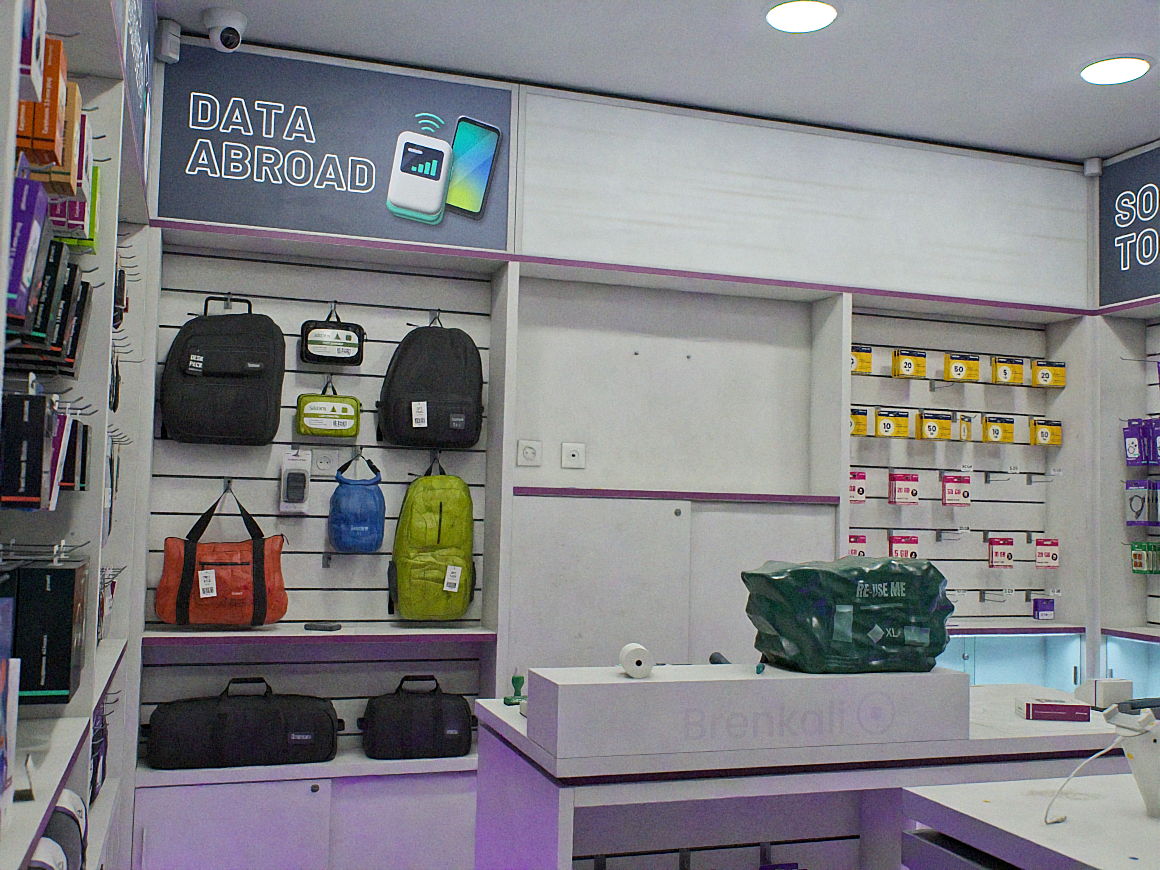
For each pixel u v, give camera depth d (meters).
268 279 3.677
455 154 3.671
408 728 3.544
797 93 3.831
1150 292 4.187
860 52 3.477
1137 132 4.130
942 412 4.463
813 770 2.399
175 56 3.362
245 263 3.656
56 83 1.481
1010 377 4.446
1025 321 4.593
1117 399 4.416
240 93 3.467
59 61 1.483
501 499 3.659
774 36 3.376
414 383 3.665
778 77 3.694
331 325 3.659
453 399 3.690
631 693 2.249
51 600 1.713
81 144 1.768
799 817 2.607
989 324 4.566
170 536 3.547
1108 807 1.688
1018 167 4.370
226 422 3.488
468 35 3.425
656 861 2.493
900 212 4.192
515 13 3.263
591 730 2.220
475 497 3.858
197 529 3.478
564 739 2.202
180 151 3.405
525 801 2.416
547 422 3.951
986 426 4.417
